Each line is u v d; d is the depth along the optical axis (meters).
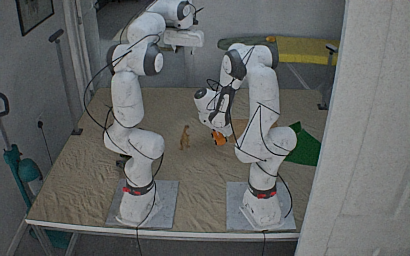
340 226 1.074
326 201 1.021
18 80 2.241
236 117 2.187
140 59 1.226
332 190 0.994
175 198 1.605
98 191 1.659
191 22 1.643
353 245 1.120
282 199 1.590
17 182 2.026
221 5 2.792
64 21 2.899
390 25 0.715
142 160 1.367
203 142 1.980
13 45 2.136
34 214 1.517
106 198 1.621
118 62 1.242
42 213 1.526
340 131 0.880
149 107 2.297
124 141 1.350
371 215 1.041
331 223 1.071
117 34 5.569
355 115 0.847
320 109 2.253
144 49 1.234
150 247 2.225
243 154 1.314
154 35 1.275
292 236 1.455
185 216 1.534
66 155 1.887
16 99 2.229
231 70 1.284
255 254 2.172
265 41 2.711
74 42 3.024
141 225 1.460
